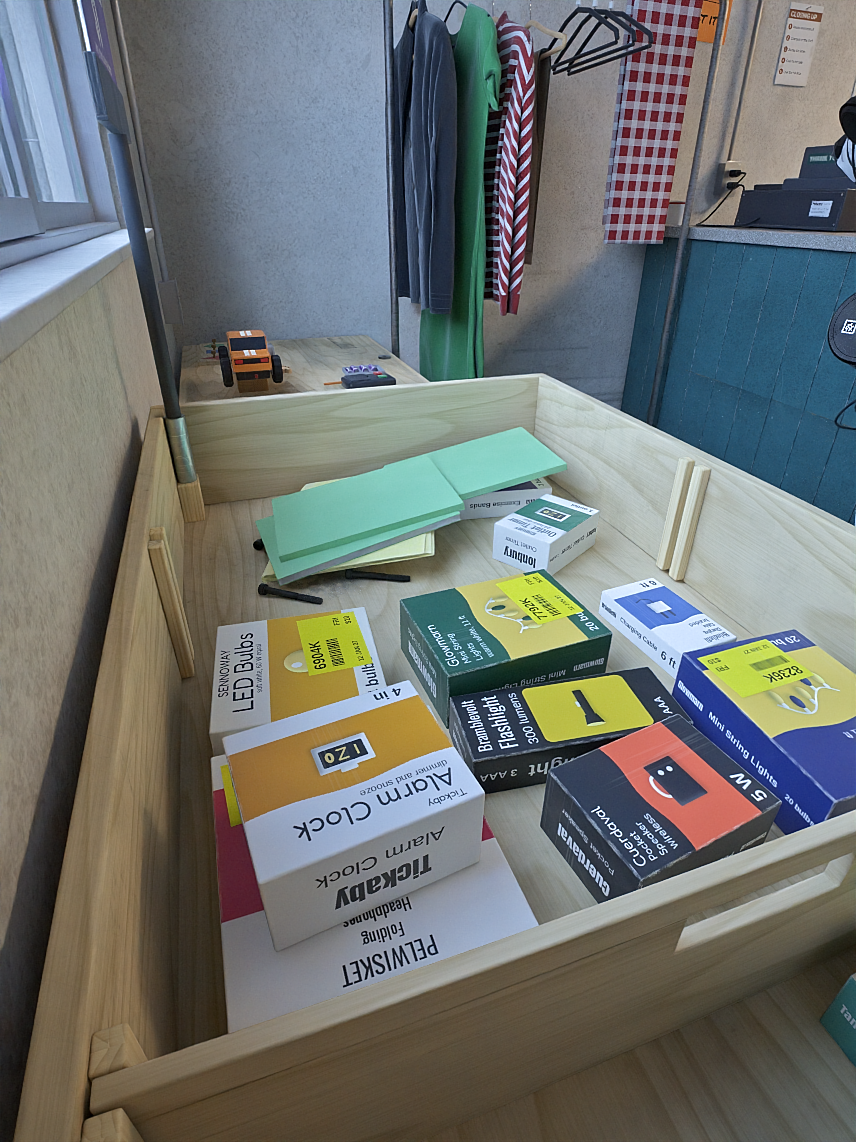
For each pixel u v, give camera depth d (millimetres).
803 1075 313
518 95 1465
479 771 451
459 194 1657
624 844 364
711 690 492
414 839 316
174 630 547
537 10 1840
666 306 2234
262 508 904
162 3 1572
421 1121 279
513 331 2313
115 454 642
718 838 368
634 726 474
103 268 562
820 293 1659
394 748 350
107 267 586
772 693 477
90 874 251
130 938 273
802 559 566
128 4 1552
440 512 743
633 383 2486
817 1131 293
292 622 540
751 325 1893
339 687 468
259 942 315
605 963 257
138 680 385
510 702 497
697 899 255
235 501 925
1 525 307
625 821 378
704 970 300
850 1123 296
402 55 1591
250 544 809
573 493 938
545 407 978
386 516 750
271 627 534
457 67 1545
